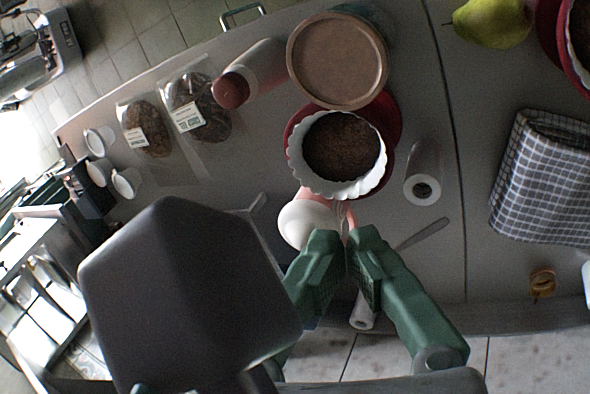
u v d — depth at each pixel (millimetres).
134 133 548
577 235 295
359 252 167
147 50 1566
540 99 293
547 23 238
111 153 685
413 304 127
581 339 345
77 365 727
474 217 421
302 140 375
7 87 1344
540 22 241
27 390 666
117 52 1654
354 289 619
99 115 625
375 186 349
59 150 732
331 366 544
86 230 913
